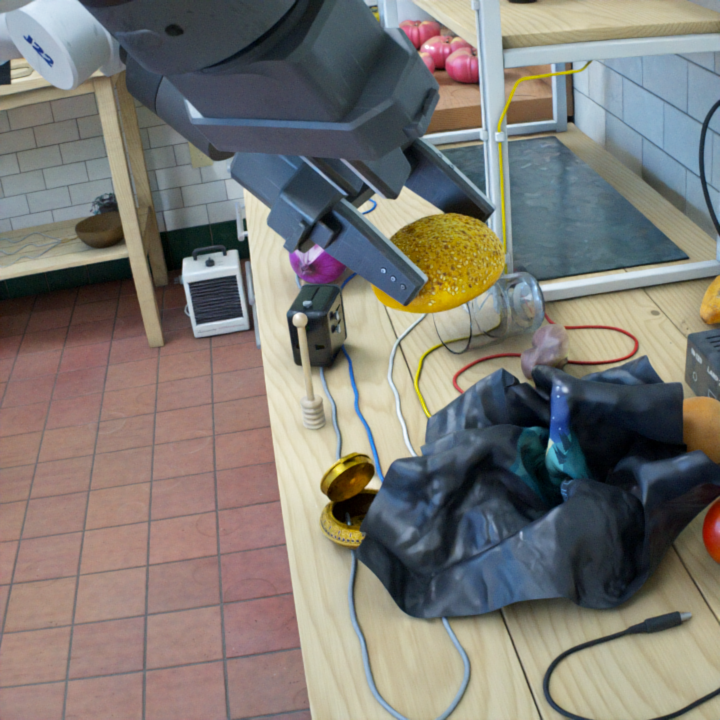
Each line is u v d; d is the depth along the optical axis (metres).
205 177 3.283
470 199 0.551
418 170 0.559
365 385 0.932
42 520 2.233
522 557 0.640
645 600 0.647
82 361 2.908
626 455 0.703
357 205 0.557
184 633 1.876
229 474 2.334
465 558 0.695
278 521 2.162
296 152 0.420
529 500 0.706
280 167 0.506
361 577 0.701
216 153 0.545
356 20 0.375
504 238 0.985
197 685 1.751
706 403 0.745
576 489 0.664
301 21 0.363
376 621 0.660
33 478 2.392
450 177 0.550
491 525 0.691
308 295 0.959
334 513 0.758
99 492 2.315
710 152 1.196
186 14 0.327
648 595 0.651
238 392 2.662
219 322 2.936
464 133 1.537
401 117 0.386
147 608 1.949
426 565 0.698
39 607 1.967
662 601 0.644
